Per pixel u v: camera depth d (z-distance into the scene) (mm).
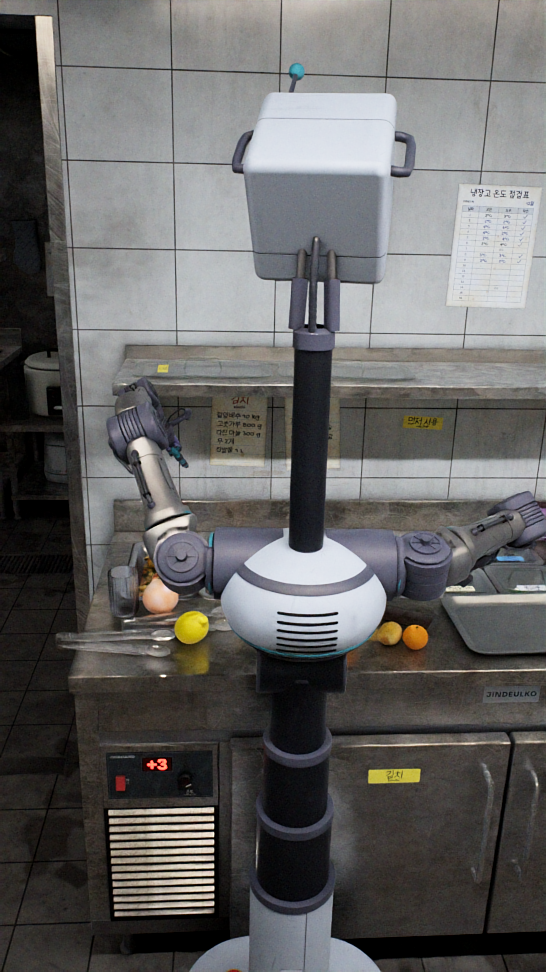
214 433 2154
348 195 970
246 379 1866
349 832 1725
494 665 1630
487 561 1567
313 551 1168
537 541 2219
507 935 2016
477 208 1997
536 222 2017
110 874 1777
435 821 1729
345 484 2229
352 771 1669
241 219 1972
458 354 2106
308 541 1161
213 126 1896
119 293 2014
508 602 1867
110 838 1734
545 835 1762
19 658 3131
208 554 1197
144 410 1299
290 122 1004
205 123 1893
